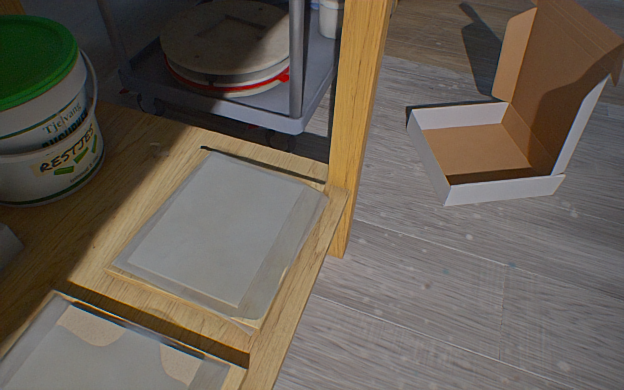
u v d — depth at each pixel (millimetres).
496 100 1155
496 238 847
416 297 757
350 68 507
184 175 647
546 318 735
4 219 606
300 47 739
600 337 715
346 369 671
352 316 730
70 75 545
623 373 676
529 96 951
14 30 595
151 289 526
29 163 560
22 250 572
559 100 847
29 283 540
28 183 583
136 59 995
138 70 991
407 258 811
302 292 540
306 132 1050
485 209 896
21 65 538
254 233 570
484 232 856
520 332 717
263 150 713
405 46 1332
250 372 473
